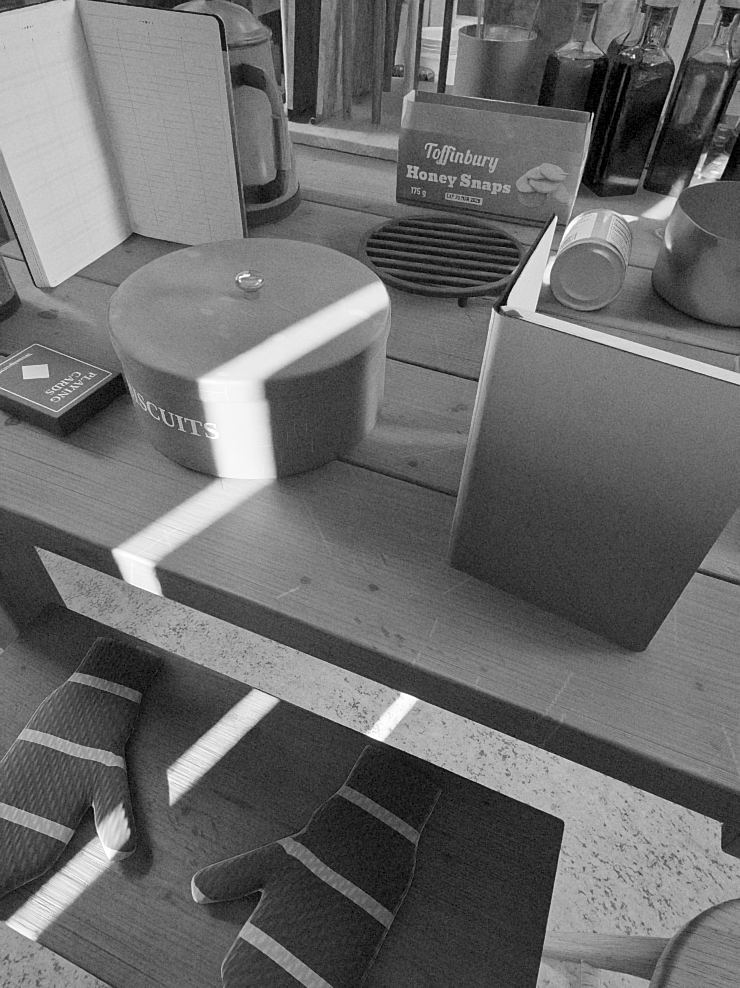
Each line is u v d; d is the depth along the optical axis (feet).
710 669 1.177
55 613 2.362
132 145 2.119
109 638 2.236
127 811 1.857
